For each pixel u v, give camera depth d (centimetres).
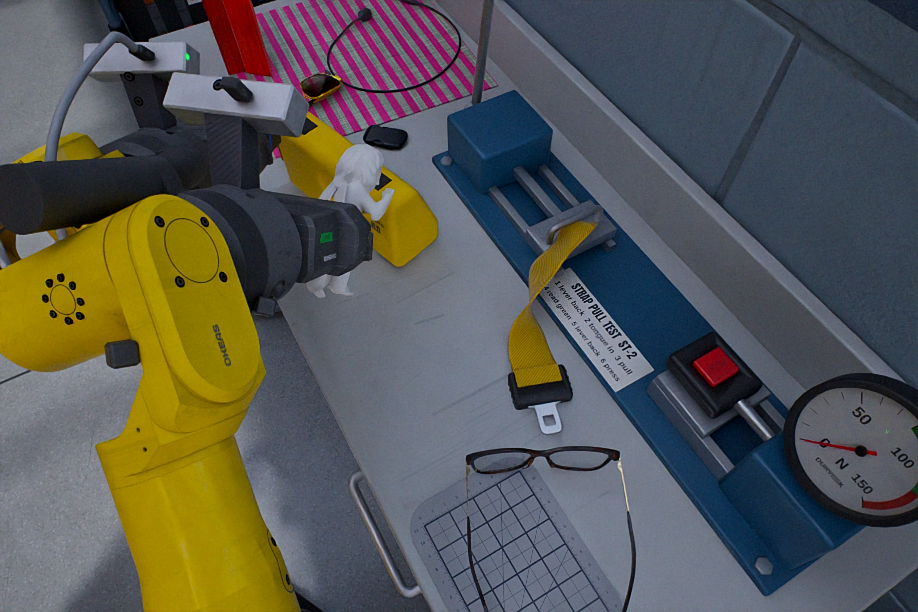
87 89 219.6
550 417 64.0
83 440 150.7
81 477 145.9
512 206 76.1
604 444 62.5
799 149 56.5
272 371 160.6
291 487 144.6
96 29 238.3
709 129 65.1
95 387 158.2
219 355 32.1
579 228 69.1
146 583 32.0
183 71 52.4
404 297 71.9
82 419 153.6
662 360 66.1
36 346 33.4
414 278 73.3
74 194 32.1
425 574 56.0
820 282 60.7
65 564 135.7
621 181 78.6
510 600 54.6
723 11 57.4
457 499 59.3
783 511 51.3
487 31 72.3
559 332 69.4
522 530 57.8
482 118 77.0
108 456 31.8
